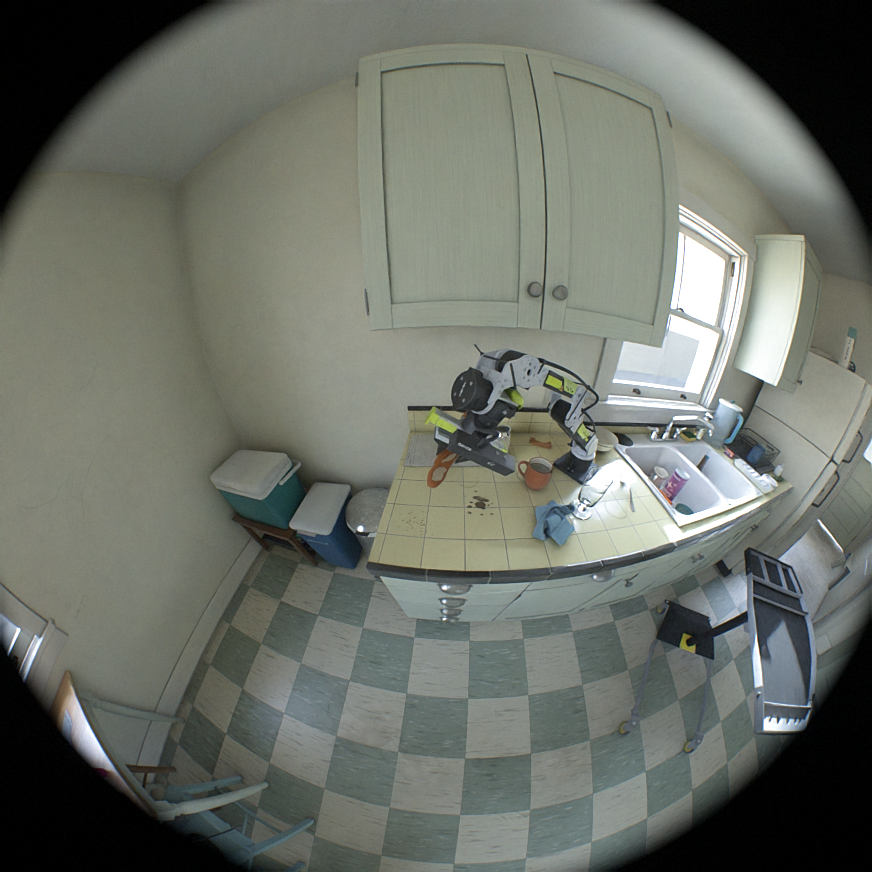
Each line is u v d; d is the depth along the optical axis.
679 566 0.508
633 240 0.274
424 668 0.693
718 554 0.544
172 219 0.373
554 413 0.475
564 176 0.232
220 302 0.700
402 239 0.361
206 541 0.811
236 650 0.588
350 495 1.190
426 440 0.899
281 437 1.120
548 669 0.606
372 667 0.686
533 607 0.672
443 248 0.367
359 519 0.940
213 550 0.844
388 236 0.359
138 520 0.437
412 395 0.899
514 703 0.495
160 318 0.532
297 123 0.276
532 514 0.547
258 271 0.634
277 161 0.370
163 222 0.336
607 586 0.555
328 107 0.250
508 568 0.420
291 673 0.581
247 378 0.924
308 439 1.100
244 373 0.909
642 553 0.366
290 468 1.078
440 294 0.422
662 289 0.308
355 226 0.555
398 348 0.797
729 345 0.490
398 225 0.344
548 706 0.443
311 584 1.068
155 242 0.351
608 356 0.685
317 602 0.971
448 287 0.412
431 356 0.802
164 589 0.458
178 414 0.718
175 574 0.553
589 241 0.306
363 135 0.214
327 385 0.910
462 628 0.872
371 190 0.295
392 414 0.959
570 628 0.763
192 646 0.445
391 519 0.565
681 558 0.453
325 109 0.255
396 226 0.346
